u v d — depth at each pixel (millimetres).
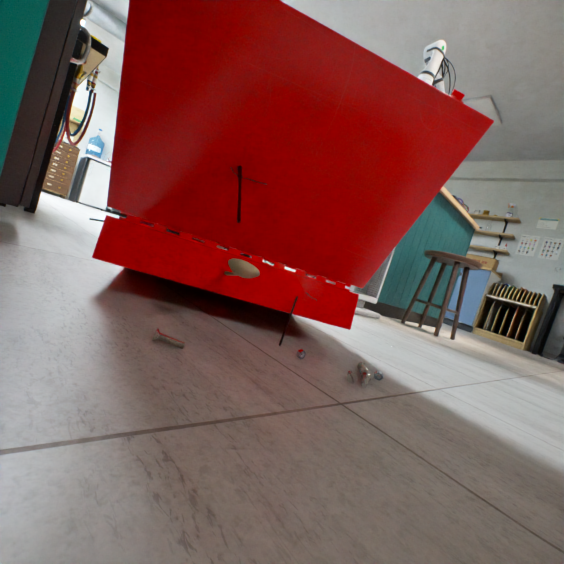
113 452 174
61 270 537
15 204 738
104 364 268
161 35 343
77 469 156
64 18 715
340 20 3195
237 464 197
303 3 3134
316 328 780
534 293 4037
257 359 409
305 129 408
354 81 375
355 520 182
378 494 212
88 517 134
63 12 711
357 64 365
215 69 364
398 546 173
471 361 1116
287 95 383
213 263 509
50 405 196
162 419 218
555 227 4322
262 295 531
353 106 392
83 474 154
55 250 694
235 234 504
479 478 280
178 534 140
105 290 502
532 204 4556
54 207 2251
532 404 692
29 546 116
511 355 2191
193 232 499
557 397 915
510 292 4179
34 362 237
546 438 468
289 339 575
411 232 1933
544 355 4137
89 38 868
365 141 419
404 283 2035
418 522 197
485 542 199
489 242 4843
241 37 346
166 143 413
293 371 408
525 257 4491
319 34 346
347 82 376
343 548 160
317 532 165
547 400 808
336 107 393
